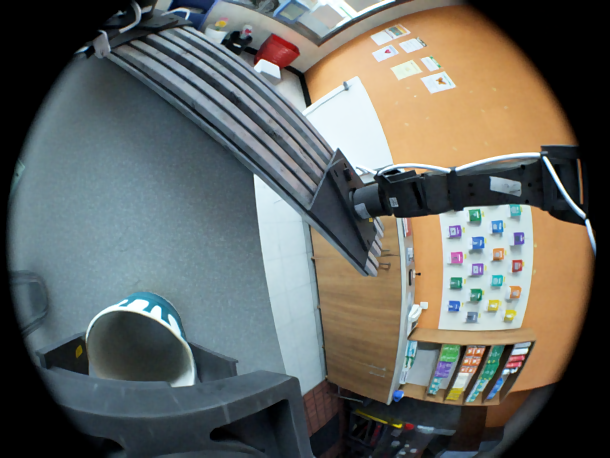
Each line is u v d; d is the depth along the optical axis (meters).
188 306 0.156
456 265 0.934
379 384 1.090
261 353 0.209
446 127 0.805
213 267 0.183
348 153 1.128
